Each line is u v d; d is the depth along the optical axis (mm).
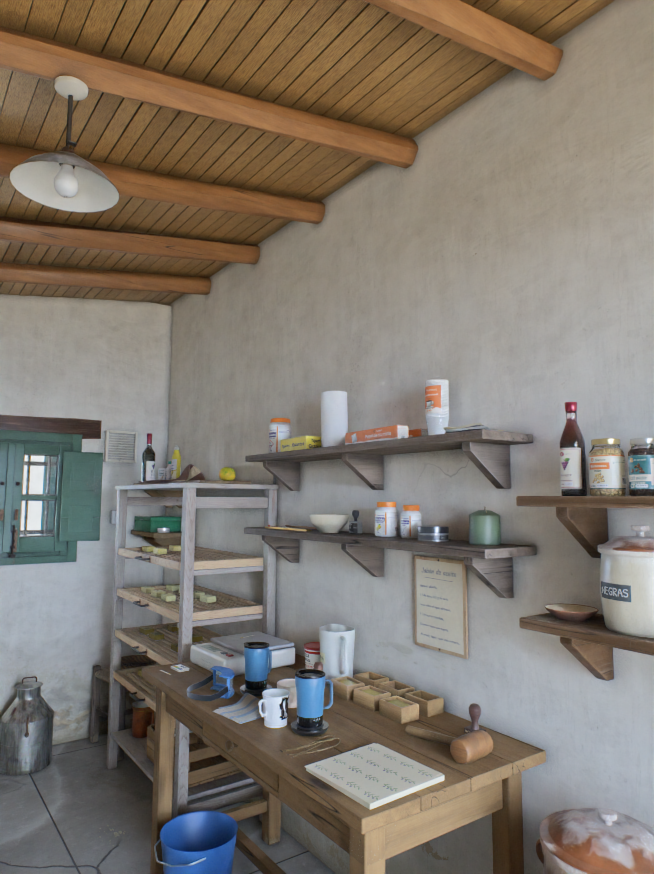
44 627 3644
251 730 1795
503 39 1648
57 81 1564
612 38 1662
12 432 3618
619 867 1212
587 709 1596
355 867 1377
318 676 1780
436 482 2092
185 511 2668
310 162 2405
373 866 1363
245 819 2794
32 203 2498
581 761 1600
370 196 2493
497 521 1772
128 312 4088
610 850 1241
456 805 1548
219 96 1803
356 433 2184
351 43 1721
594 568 1605
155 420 4136
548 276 1779
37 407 3716
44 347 3767
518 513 1810
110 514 3915
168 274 3622
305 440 2449
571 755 1624
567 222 1740
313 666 2371
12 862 2454
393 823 1429
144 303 4157
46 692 3622
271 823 2598
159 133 2080
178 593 3327
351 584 2434
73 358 3861
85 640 3770
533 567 1756
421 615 2092
